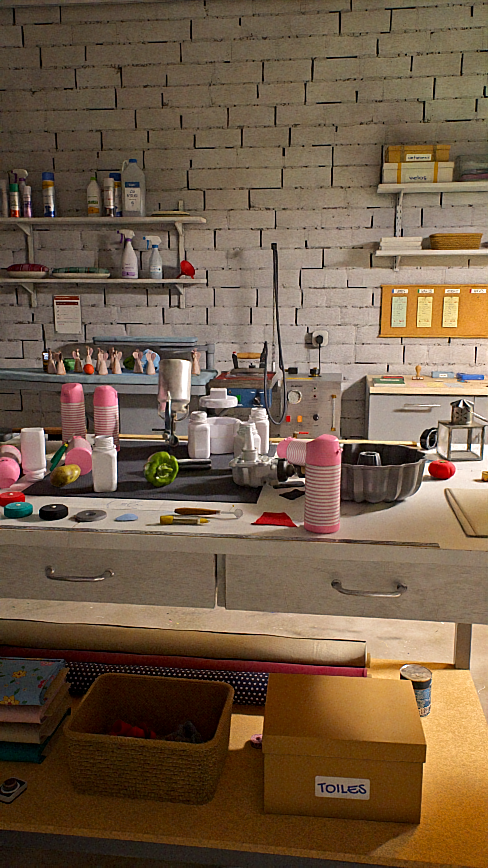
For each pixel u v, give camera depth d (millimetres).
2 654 2314
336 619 3146
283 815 1716
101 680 1989
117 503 1679
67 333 4349
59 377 3796
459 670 2348
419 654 2856
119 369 3862
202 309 4228
